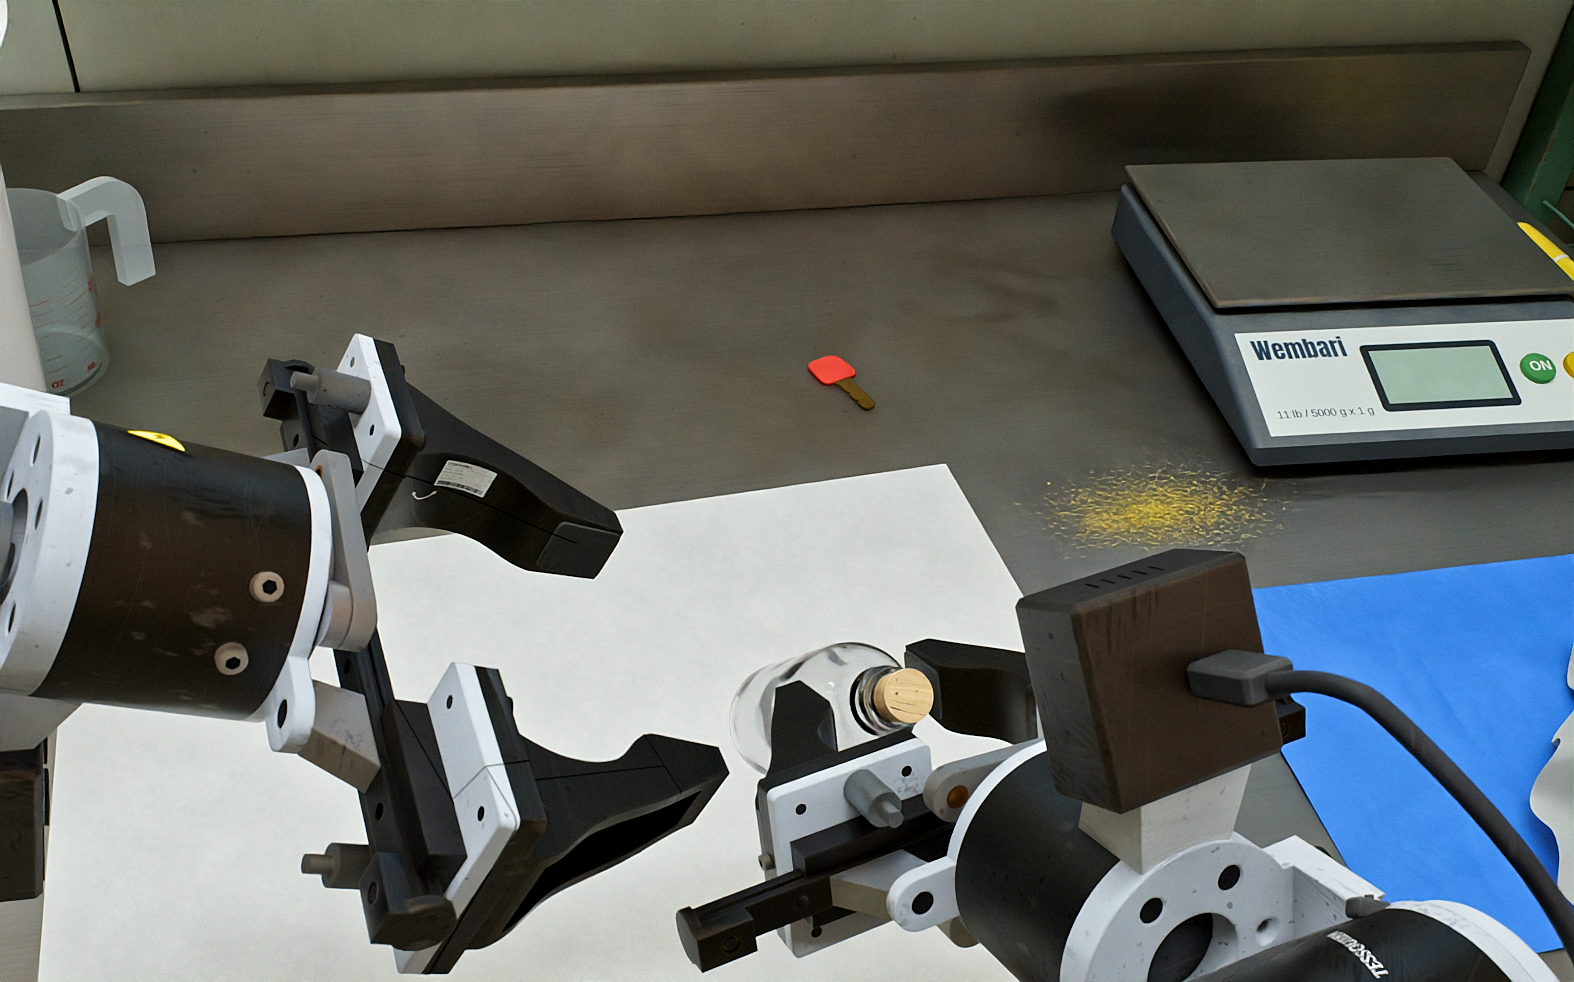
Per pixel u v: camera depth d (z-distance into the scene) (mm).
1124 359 860
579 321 858
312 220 903
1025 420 810
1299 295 812
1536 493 787
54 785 592
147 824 580
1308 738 647
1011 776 345
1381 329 813
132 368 800
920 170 967
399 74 875
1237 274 825
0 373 548
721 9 889
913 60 936
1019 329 877
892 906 345
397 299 864
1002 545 732
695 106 906
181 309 844
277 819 586
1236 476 784
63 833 575
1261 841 605
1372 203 895
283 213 897
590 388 810
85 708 622
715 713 639
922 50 933
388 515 385
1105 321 889
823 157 946
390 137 879
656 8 881
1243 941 322
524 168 909
